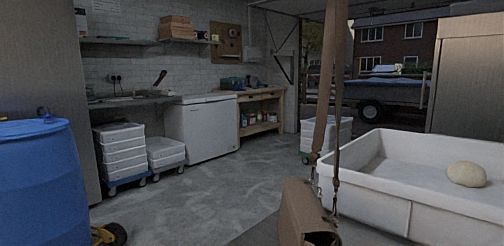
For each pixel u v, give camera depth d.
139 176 2.555
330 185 0.499
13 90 1.749
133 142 2.484
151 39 3.208
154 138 3.265
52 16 1.855
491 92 1.727
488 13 1.674
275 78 4.781
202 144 3.226
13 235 1.211
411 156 0.735
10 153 1.165
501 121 1.714
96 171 2.210
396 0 3.297
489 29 1.683
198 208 2.217
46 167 1.271
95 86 2.815
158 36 3.269
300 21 4.399
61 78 1.944
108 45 2.858
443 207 0.370
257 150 3.788
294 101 4.576
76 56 1.998
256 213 2.126
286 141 4.231
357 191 0.463
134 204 2.297
